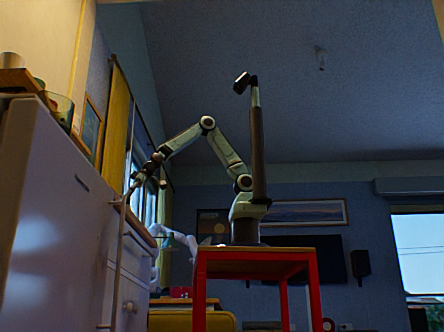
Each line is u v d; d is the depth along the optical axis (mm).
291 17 4001
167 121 5025
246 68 4444
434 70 4415
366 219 5183
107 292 1191
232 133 5158
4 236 623
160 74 4518
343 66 4400
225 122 5023
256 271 1691
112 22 3079
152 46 4264
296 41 4188
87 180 944
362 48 4237
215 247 1337
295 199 5315
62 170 811
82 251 902
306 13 3968
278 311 4826
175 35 4164
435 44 4188
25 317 657
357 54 4288
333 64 4383
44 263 726
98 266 1001
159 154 1595
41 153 726
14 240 631
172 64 4423
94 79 2649
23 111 709
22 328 647
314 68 4427
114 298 995
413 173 5381
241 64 4405
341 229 5154
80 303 882
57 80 2101
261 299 4890
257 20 4028
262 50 4275
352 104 4781
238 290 4947
